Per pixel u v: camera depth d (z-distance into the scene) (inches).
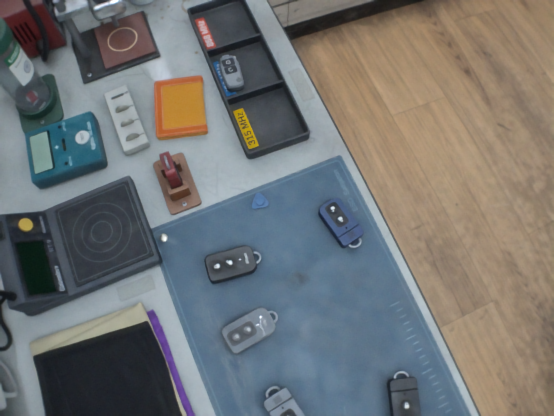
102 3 24.90
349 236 24.49
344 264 24.53
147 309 23.74
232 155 26.75
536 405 52.82
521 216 61.32
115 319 23.12
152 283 24.21
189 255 24.65
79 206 24.48
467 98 67.67
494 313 56.85
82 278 23.15
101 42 29.05
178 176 24.06
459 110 66.93
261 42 29.22
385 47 70.67
